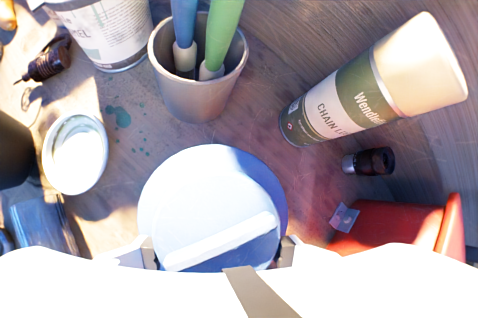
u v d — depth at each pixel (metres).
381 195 0.283
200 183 0.089
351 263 0.059
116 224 0.175
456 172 0.141
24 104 0.141
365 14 0.112
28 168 0.138
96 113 0.175
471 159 0.112
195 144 0.204
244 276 0.054
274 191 0.123
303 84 0.249
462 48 0.063
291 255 0.096
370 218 0.203
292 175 0.233
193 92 0.124
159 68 0.107
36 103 0.148
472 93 0.077
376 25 0.113
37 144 0.149
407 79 0.071
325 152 0.250
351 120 0.131
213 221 0.090
